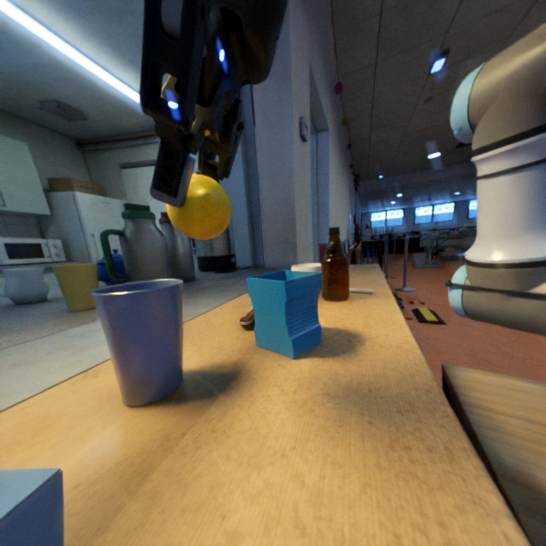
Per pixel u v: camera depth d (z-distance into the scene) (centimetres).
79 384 31.0
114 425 23.5
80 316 61.2
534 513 26.0
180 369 27.7
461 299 37.8
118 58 229.8
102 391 28.9
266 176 133.8
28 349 43.8
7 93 292.7
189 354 35.5
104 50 223.5
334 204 297.8
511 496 27.0
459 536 14.7
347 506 15.6
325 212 257.1
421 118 451.4
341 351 33.4
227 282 97.3
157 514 16.1
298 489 16.5
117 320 23.2
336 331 40.3
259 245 147.4
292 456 18.5
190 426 22.1
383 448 19.0
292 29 123.8
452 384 42.5
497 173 31.4
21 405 28.7
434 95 387.6
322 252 108.7
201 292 80.1
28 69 254.2
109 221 342.2
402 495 16.2
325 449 18.9
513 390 41.7
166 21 14.5
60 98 290.5
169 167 17.6
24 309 73.3
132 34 207.4
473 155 33.3
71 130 358.4
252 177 141.6
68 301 66.0
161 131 16.8
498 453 31.1
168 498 16.8
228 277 111.5
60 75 256.5
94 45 220.0
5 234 315.9
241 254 190.5
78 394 29.0
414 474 17.3
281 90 124.7
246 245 188.4
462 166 783.9
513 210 31.5
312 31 162.9
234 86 19.5
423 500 16.0
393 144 552.7
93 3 189.4
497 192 32.0
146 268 80.7
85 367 35.1
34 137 344.8
